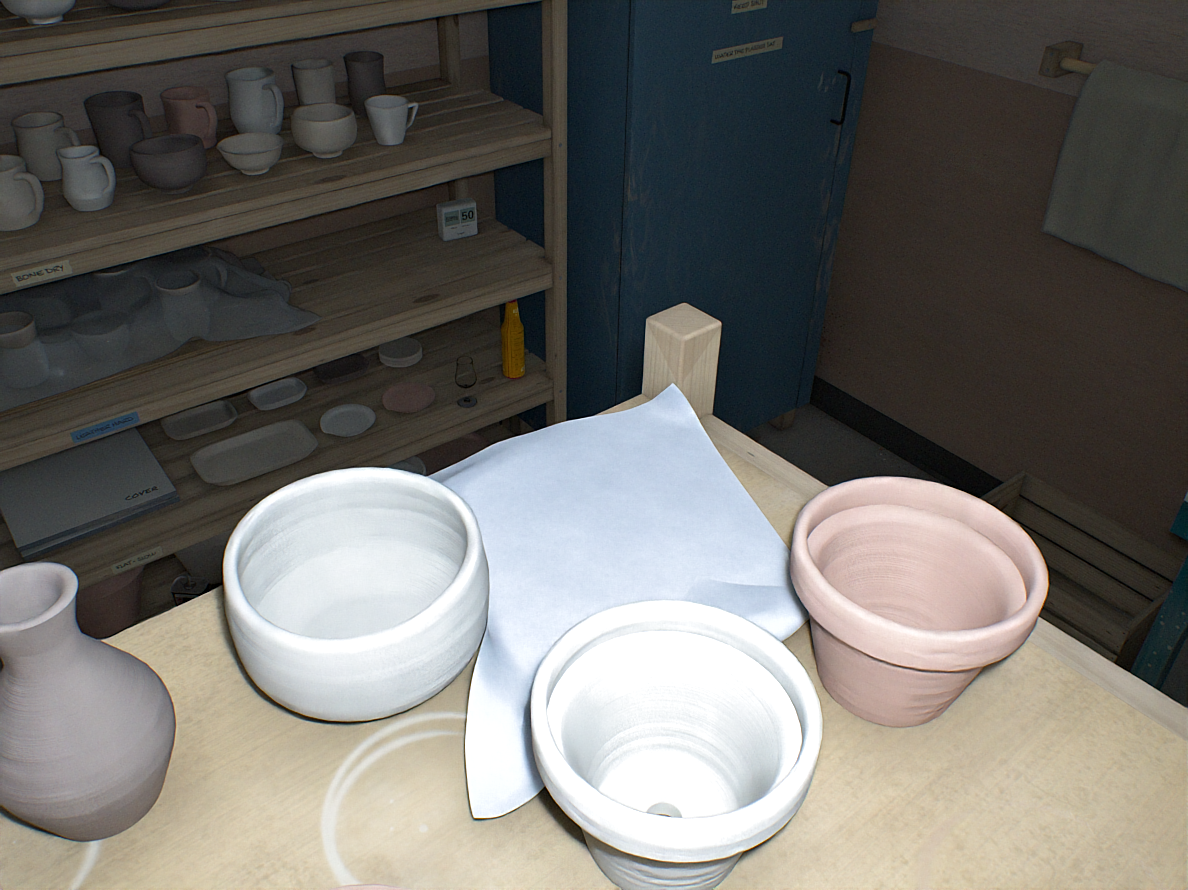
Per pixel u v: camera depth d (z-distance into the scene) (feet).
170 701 1.410
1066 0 7.159
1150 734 1.572
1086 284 7.779
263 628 1.380
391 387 7.858
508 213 8.609
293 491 1.623
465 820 1.432
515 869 1.373
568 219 7.919
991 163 8.060
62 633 1.236
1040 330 8.231
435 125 6.916
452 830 1.419
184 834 1.408
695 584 1.823
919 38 8.181
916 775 1.505
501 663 1.634
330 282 7.199
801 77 7.750
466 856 1.387
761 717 1.348
